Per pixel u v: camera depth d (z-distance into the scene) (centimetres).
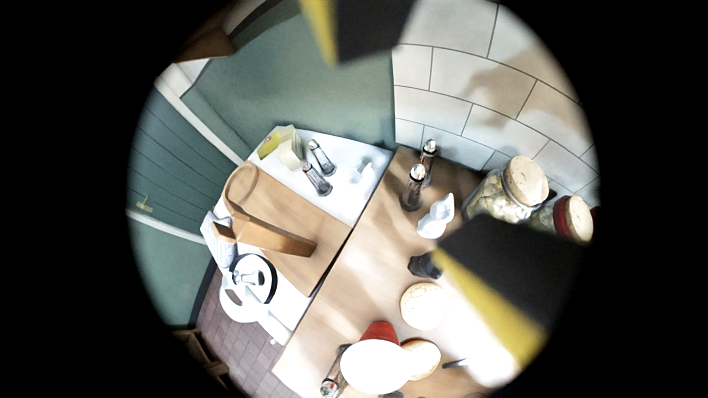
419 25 12.2
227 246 33.4
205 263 109.9
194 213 93.6
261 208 38.3
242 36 20.9
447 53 14.0
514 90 12.4
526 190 12.2
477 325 17.2
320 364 18.4
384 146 41.0
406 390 13.8
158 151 52.1
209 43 18.0
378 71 22.4
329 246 30.6
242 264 33.2
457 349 16.1
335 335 21.1
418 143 32.6
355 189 37.1
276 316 26.2
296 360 18.9
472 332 16.9
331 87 30.3
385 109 29.7
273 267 30.8
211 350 75.9
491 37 8.9
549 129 12.2
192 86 57.2
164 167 60.0
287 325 25.0
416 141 32.4
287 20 16.6
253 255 33.9
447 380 13.3
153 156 49.3
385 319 21.4
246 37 21.2
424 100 22.8
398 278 24.3
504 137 19.1
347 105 33.5
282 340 23.6
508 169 14.2
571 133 9.5
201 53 18.0
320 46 21.1
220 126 93.7
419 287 22.0
